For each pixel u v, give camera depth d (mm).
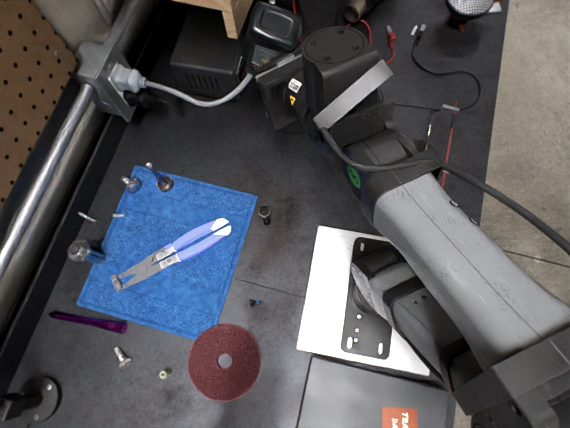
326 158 695
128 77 578
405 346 583
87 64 564
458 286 254
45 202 592
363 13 756
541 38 1877
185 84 705
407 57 758
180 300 620
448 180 677
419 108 722
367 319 586
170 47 778
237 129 717
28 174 545
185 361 595
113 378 590
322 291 610
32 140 507
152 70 762
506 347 221
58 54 511
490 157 1691
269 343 601
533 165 1674
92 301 622
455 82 738
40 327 616
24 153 499
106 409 577
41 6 497
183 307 616
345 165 382
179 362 595
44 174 534
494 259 259
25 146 498
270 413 570
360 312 584
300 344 587
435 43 766
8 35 435
